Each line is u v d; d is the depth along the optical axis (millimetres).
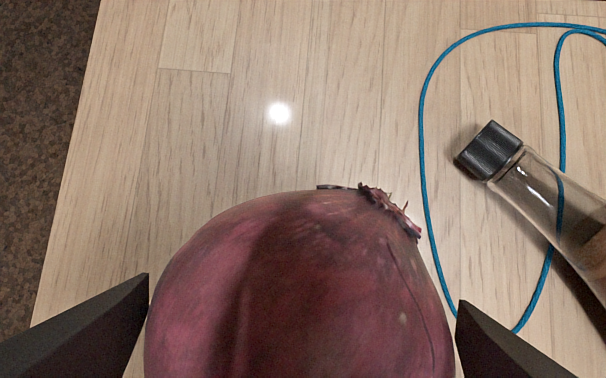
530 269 206
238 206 103
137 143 229
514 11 238
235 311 76
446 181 217
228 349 73
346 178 220
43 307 211
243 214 96
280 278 78
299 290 77
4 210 959
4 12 1080
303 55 237
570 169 216
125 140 230
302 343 72
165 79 237
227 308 77
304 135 226
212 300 78
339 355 72
